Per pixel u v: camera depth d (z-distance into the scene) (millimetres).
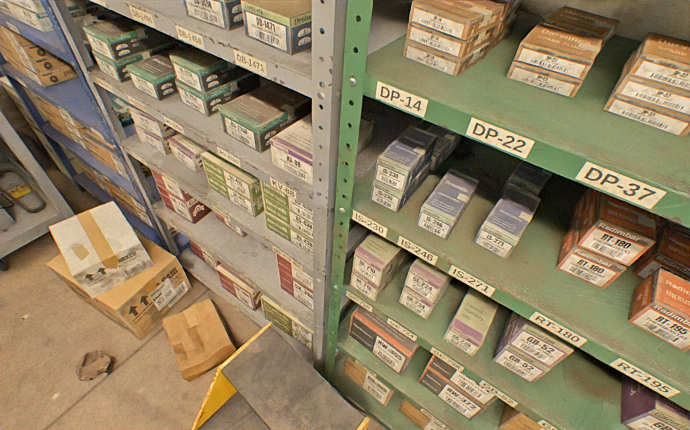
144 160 1185
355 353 1100
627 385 730
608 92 490
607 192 386
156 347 1522
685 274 548
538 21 681
